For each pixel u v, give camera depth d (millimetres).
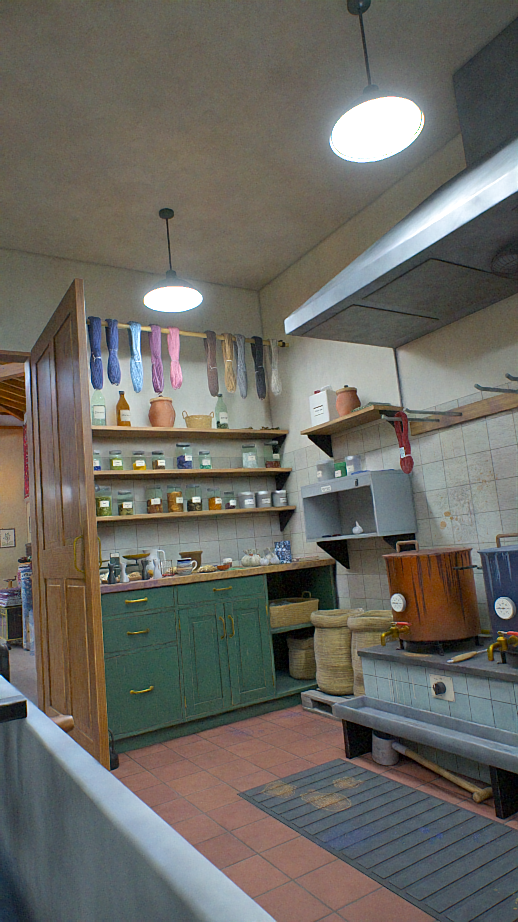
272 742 3002
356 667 3206
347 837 1976
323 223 3818
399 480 3310
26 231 3586
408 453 2964
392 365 3483
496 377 2885
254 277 4497
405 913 1565
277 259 4245
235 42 2381
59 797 488
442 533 3173
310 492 3672
